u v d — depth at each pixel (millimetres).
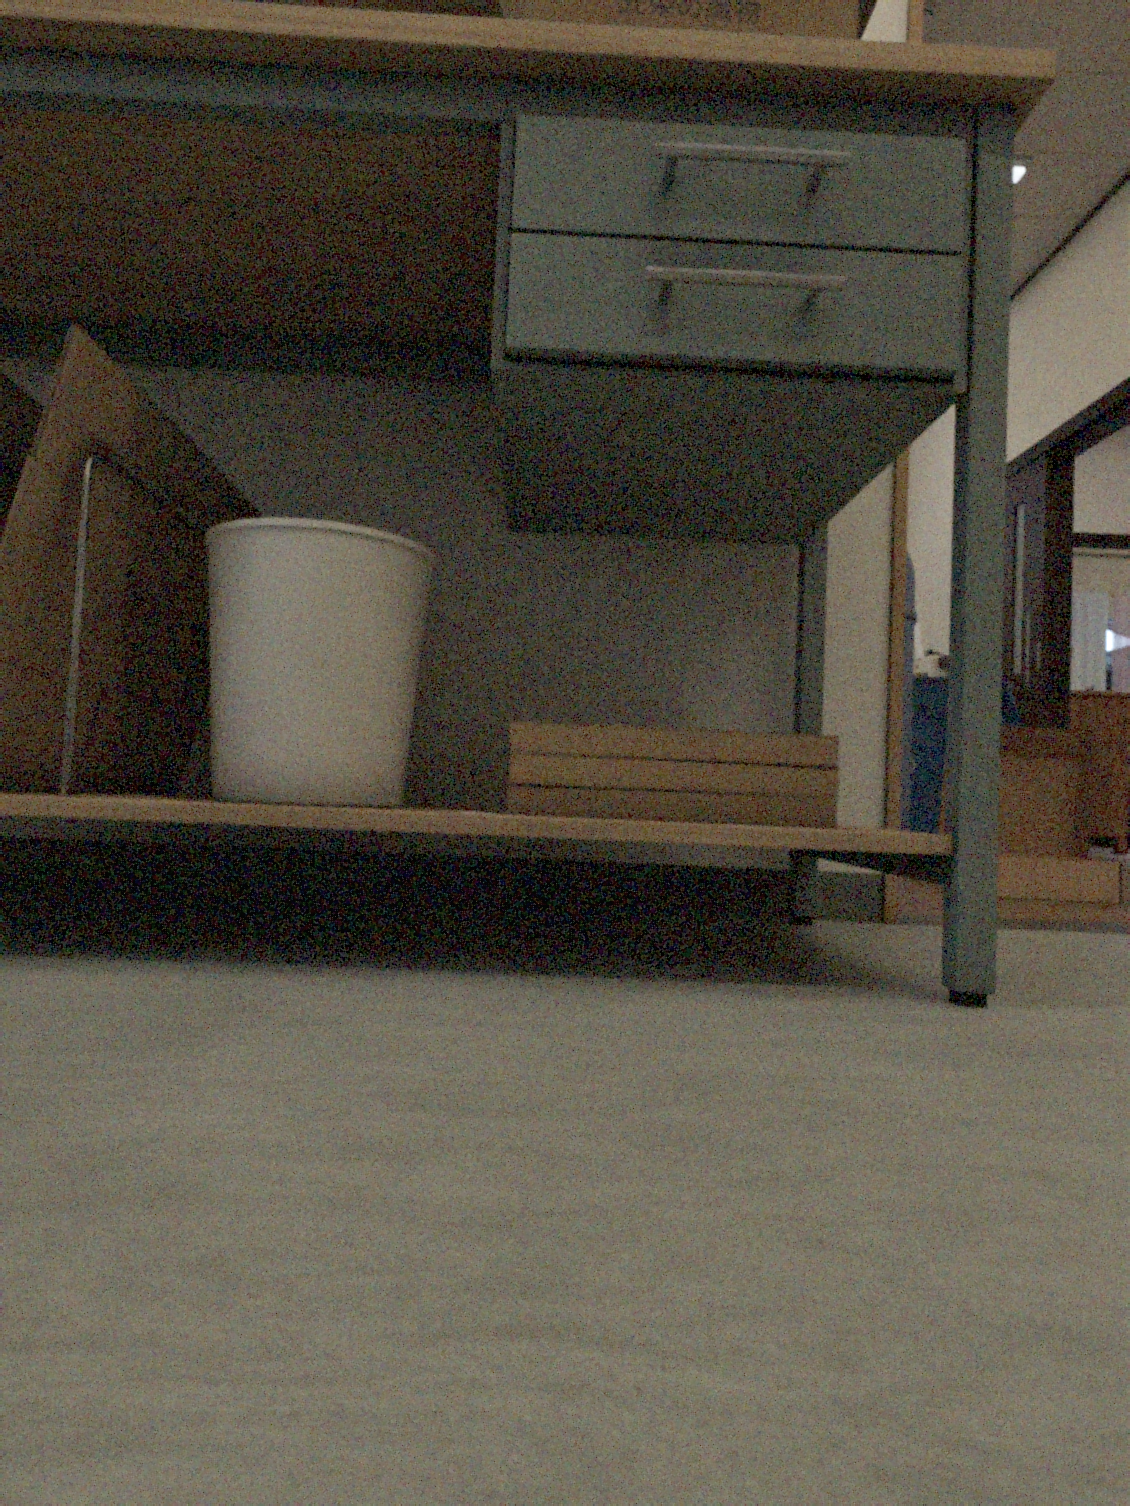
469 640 1460
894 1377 287
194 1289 320
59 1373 272
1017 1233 390
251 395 1471
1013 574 5166
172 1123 473
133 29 842
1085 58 3731
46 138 990
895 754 1454
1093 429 4574
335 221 1109
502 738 1454
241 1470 237
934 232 859
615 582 1470
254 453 1467
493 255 1164
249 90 871
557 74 870
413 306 1294
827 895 1450
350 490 1467
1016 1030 761
